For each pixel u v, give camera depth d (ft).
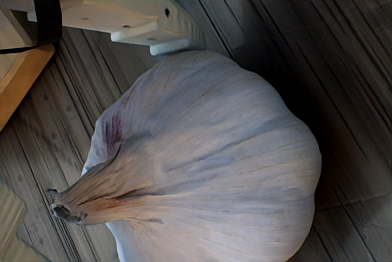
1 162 0.731
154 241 0.453
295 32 0.557
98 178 0.448
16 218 0.348
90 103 0.669
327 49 0.542
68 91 0.685
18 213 0.349
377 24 0.521
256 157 0.446
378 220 0.513
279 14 0.565
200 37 0.528
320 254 0.536
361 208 0.521
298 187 0.463
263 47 0.572
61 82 0.691
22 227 0.710
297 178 0.459
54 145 0.691
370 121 0.520
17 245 0.383
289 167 0.454
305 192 0.468
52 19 0.365
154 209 0.445
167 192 0.444
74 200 0.450
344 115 0.531
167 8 0.495
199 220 0.442
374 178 0.516
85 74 0.674
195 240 0.447
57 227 0.684
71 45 0.686
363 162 0.522
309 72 0.549
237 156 0.446
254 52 0.576
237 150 0.448
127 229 0.465
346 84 0.532
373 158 0.518
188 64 0.489
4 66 0.679
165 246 0.453
